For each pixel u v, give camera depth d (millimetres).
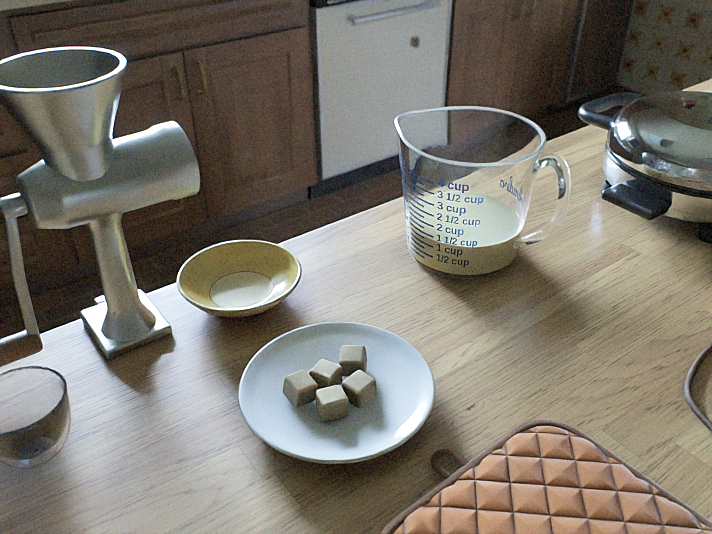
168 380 567
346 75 2411
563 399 547
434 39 2581
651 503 454
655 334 611
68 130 471
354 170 2748
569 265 701
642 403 543
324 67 2340
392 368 560
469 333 614
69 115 461
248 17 2102
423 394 529
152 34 1953
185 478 486
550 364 580
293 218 2571
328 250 727
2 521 459
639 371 573
